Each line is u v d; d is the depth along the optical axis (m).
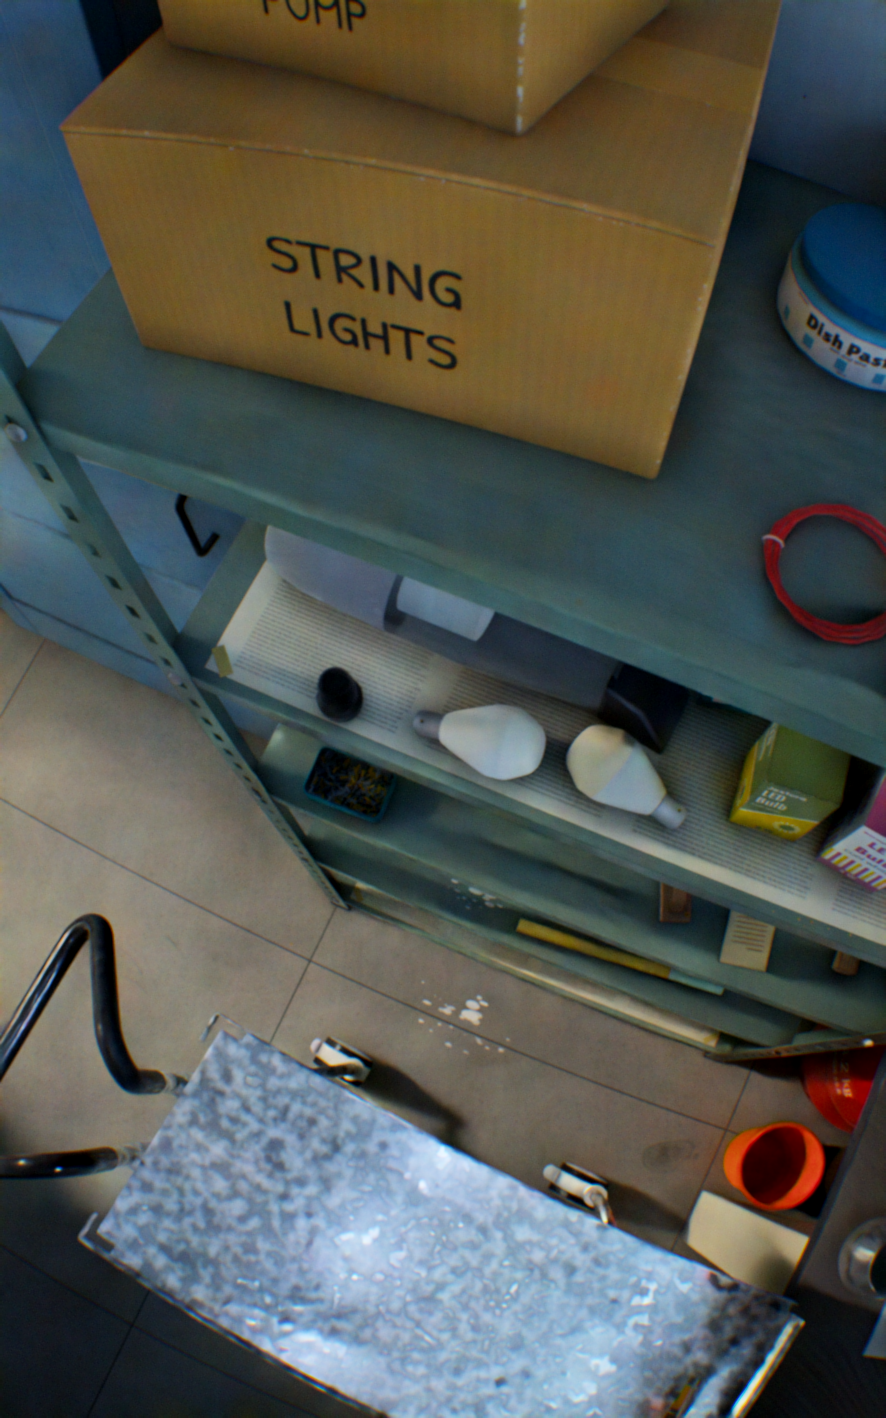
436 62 0.348
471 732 0.798
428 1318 0.931
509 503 0.493
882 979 1.109
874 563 0.476
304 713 0.860
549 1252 0.960
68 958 1.071
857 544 0.481
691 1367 0.892
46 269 0.860
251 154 0.376
